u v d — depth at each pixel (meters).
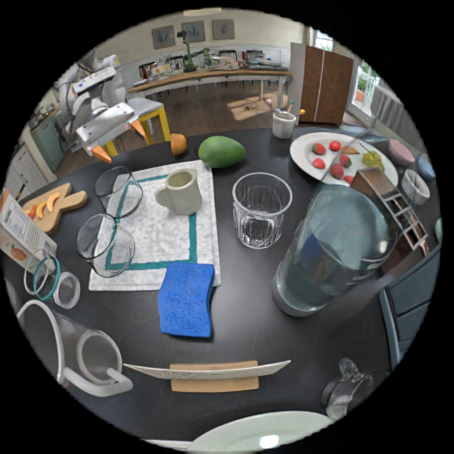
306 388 0.186
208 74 1.736
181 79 1.737
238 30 2.560
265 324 0.248
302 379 0.196
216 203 0.370
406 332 0.154
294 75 1.829
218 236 0.331
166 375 0.169
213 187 0.394
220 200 0.373
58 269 0.233
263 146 0.466
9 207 0.188
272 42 2.831
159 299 0.248
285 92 3.183
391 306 0.202
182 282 0.258
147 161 0.467
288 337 0.234
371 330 0.214
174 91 3.546
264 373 0.183
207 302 0.250
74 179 0.477
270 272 0.290
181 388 0.186
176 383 0.190
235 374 0.161
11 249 0.204
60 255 0.329
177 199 0.320
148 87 1.762
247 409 0.179
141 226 0.349
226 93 3.134
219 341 0.240
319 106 2.022
